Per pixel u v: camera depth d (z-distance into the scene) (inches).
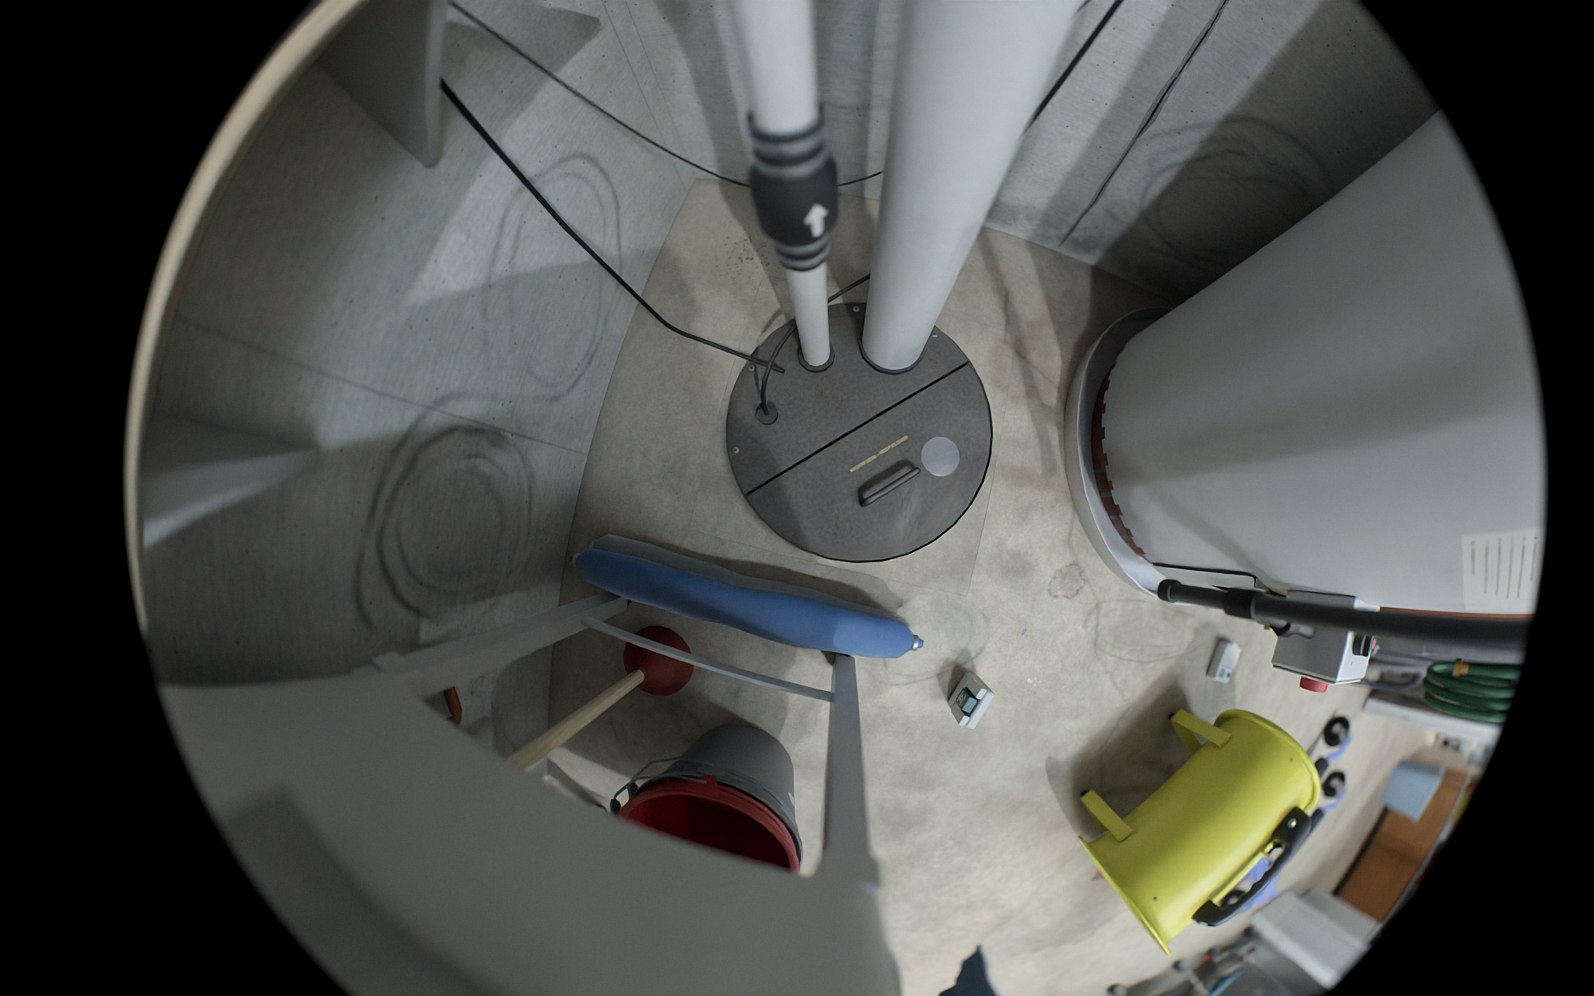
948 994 7.75
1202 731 22.61
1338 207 6.81
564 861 5.76
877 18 14.87
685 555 29.59
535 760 12.89
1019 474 29.95
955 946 25.58
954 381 30.89
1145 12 8.52
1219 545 17.92
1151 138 16.62
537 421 23.36
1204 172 16.67
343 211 6.31
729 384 30.77
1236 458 14.96
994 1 5.02
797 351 31.13
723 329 31.11
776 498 30.20
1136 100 14.52
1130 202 22.77
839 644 24.73
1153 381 21.43
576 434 28.08
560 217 18.71
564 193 18.65
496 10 6.74
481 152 11.71
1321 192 11.08
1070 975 23.94
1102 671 28.46
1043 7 4.85
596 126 18.20
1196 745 25.07
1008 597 29.15
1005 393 30.54
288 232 4.15
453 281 13.70
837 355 31.08
